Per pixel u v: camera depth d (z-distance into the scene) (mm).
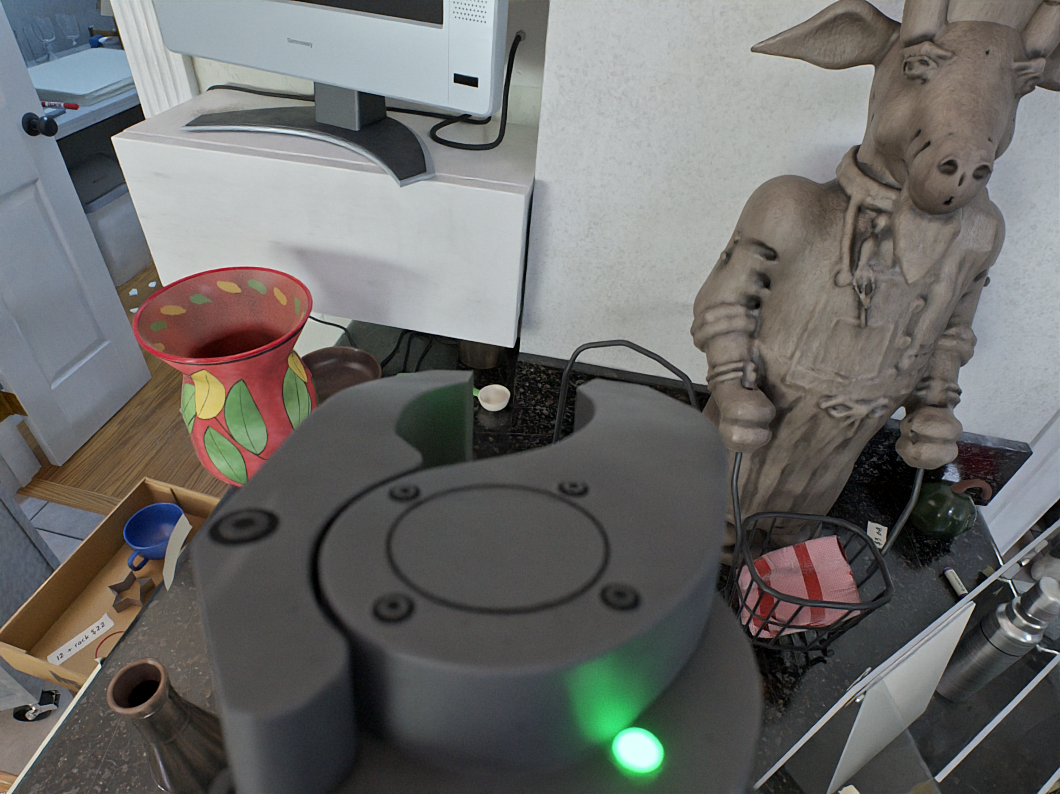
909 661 470
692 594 67
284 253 738
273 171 671
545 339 793
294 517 77
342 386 880
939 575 706
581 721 59
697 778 59
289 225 711
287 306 669
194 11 670
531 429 850
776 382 541
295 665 54
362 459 94
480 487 87
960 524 712
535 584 67
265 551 70
